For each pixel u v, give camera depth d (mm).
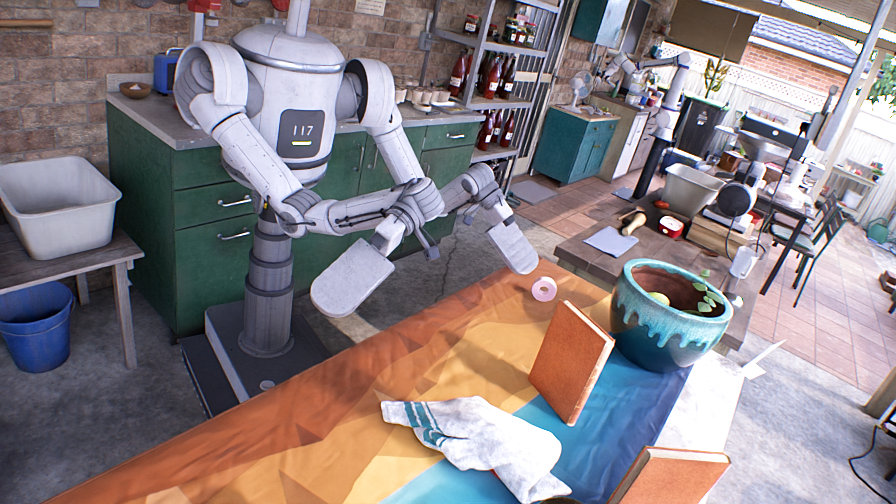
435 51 3223
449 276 2973
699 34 6424
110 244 1613
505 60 3932
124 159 1807
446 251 3247
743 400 2511
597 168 5560
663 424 1071
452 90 3166
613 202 5056
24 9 1450
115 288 1622
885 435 2472
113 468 688
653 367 1214
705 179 2711
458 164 2930
